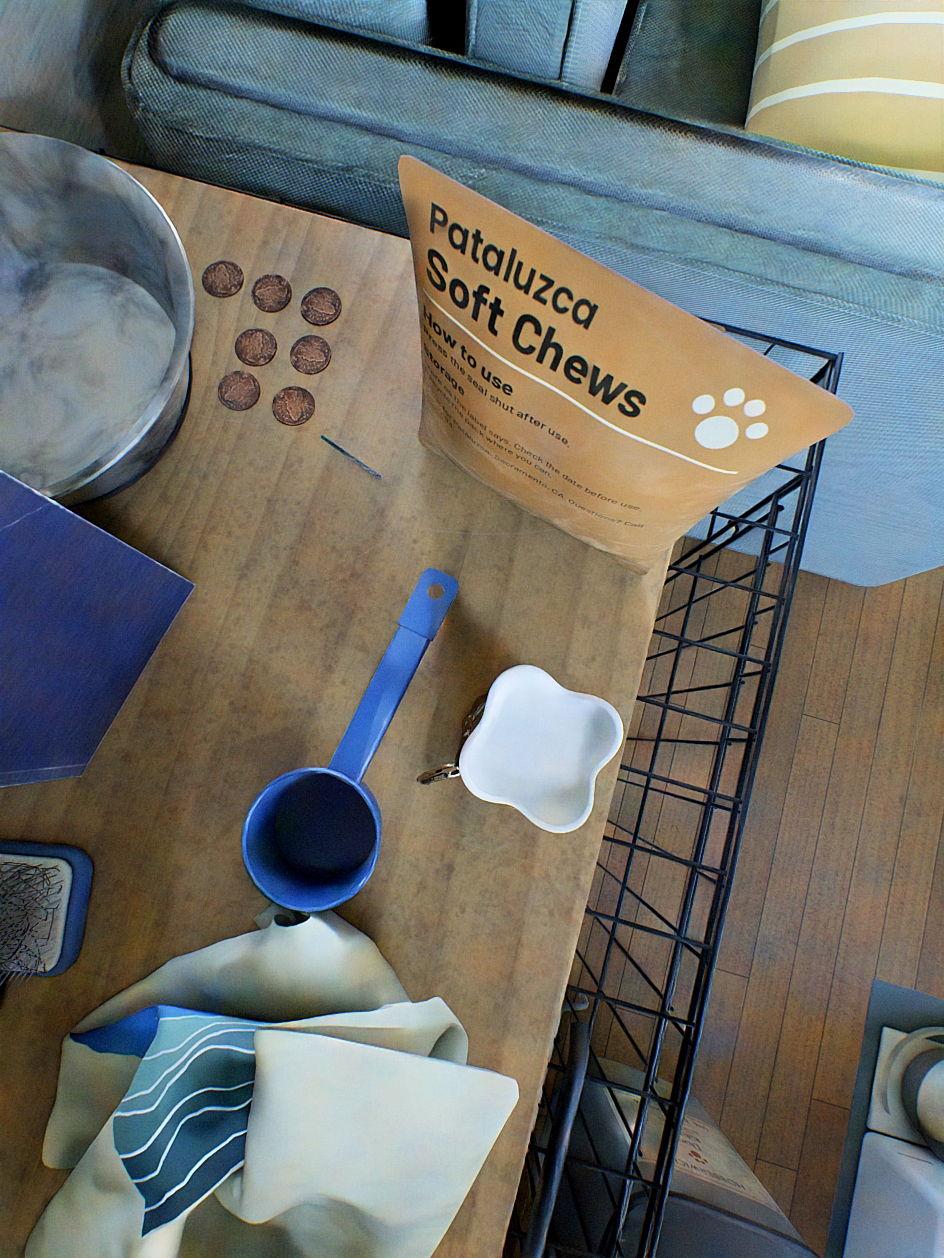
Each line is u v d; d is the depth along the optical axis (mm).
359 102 470
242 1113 278
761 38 576
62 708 291
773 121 545
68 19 542
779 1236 634
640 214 470
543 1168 321
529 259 188
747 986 950
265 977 277
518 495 293
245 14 480
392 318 380
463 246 196
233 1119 274
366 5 492
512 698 281
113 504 360
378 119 469
